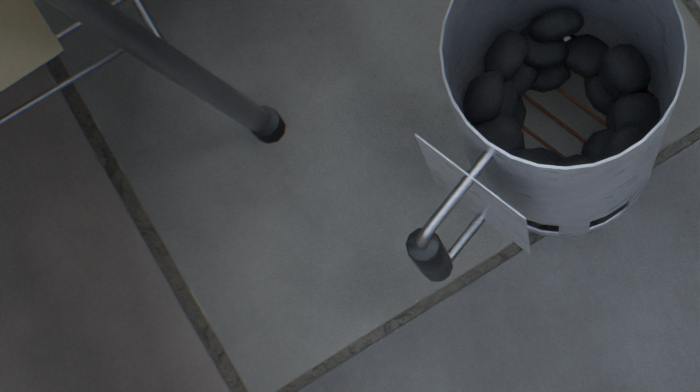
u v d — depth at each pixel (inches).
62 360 45.09
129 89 47.34
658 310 46.45
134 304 45.64
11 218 46.11
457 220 46.83
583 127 47.81
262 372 45.32
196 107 47.31
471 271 46.54
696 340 46.27
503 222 40.07
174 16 48.04
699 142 47.88
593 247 46.84
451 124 47.61
